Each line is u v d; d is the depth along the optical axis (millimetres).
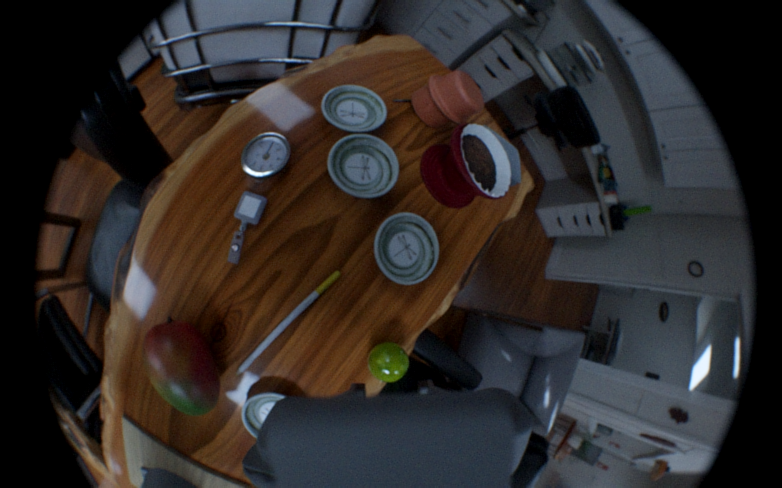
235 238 206
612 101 589
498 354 882
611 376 819
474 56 800
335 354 276
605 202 1050
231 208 198
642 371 1689
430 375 714
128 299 130
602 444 1505
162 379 109
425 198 310
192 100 435
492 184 273
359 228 273
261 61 415
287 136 213
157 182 137
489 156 262
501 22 446
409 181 296
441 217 326
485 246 383
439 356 447
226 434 206
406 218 281
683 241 580
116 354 112
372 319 294
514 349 938
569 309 2320
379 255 270
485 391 53
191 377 135
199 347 157
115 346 112
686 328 1147
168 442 149
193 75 304
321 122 229
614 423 751
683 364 991
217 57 290
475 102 218
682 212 587
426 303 329
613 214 1079
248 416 211
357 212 269
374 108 246
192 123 534
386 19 705
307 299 247
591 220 1268
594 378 925
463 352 947
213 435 195
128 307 130
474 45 727
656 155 525
